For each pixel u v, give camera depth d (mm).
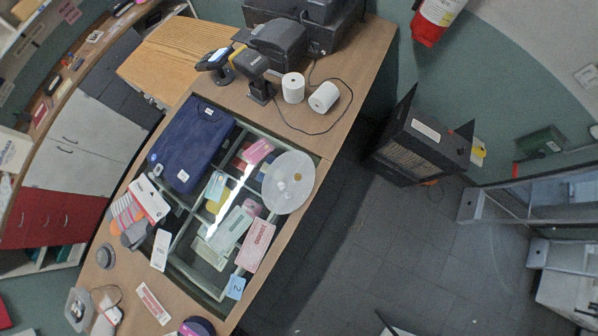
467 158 700
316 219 1348
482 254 1169
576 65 280
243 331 1106
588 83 272
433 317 1068
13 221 580
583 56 243
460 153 691
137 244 453
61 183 876
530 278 1026
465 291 1098
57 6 577
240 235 472
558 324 786
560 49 298
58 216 904
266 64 446
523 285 1020
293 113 562
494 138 837
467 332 984
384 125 1146
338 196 1388
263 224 478
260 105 575
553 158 597
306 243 1304
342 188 1403
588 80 267
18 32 393
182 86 784
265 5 551
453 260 1186
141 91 877
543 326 832
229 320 407
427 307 1100
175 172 503
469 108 817
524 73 468
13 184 572
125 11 898
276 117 561
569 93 359
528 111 564
